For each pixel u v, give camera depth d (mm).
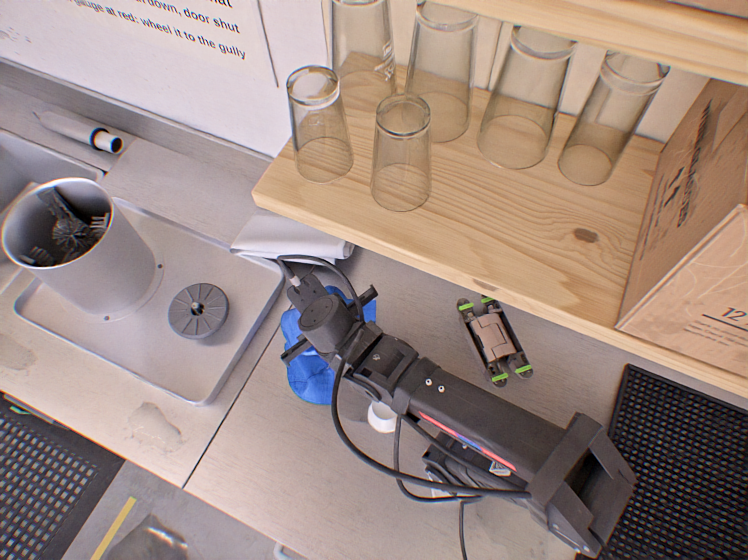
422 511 833
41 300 1019
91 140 1160
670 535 800
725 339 457
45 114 1204
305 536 821
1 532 1655
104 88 1122
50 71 1165
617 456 491
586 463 509
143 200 1133
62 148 1208
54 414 921
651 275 467
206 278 1032
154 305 1007
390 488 850
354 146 641
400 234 580
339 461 871
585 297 539
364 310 995
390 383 587
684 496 827
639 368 918
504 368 938
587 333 543
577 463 497
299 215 607
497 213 590
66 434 1793
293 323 906
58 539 1641
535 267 557
